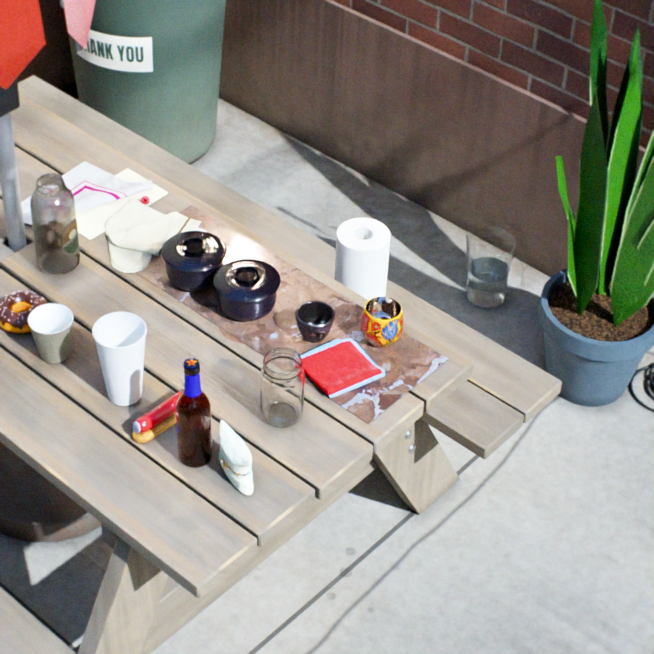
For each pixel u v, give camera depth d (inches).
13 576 125.42
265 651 120.46
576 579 127.34
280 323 107.95
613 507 134.03
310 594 125.29
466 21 150.10
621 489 135.80
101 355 97.61
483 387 121.78
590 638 122.36
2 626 101.01
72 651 99.68
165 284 110.94
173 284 110.97
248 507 94.16
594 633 122.78
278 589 125.59
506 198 158.34
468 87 153.82
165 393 101.97
